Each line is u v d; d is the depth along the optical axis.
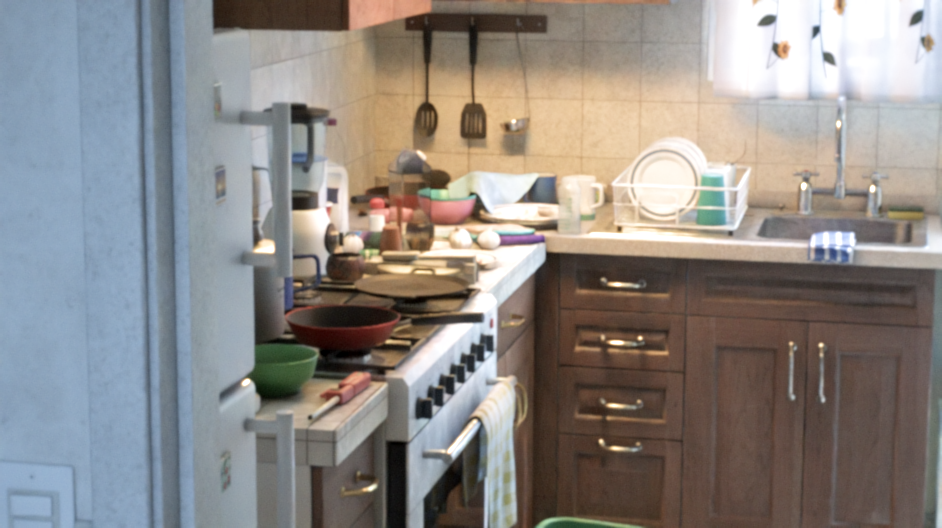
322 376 3.528
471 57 5.507
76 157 1.658
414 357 3.644
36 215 1.675
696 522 5.060
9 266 1.688
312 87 5.035
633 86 5.472
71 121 1.653
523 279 4.695
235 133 2.406
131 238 1.648
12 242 1.684
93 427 1.685
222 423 2.406
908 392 4.886
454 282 4.181
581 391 5.071
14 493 1.718
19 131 1.665
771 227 5.289
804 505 4.992
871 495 4.953
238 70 2.407
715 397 4.998
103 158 1.640
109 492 1.693
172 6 1.659
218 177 2.337
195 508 1.738
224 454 2.419
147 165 1.646
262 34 4.627
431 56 5.579
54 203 1.669
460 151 5.609
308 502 3.208
